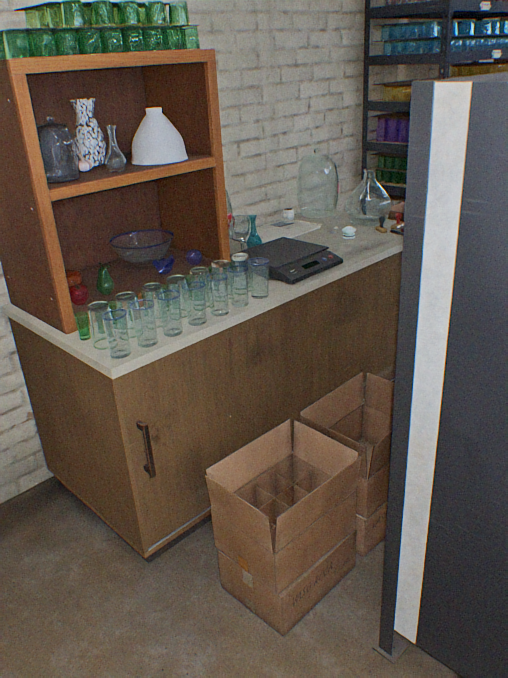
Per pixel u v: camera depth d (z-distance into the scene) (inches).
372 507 85.39
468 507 56.28
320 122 134.04
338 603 80.99
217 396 86.80
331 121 136.65
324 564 79.28
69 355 79.38
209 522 96.71
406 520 63.07
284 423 85.25
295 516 70.68
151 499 83.09
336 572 82.58
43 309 82.60
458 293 49.19
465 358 50.86
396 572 66.94
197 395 83.78
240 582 79.81
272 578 72.98
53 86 86.60
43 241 74.69
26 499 104.35
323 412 91.72
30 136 68.88
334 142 139.48
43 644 77.61
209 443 88.46
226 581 82.72
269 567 72.57
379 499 86.36
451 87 43.63
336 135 139.33
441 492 58.11
